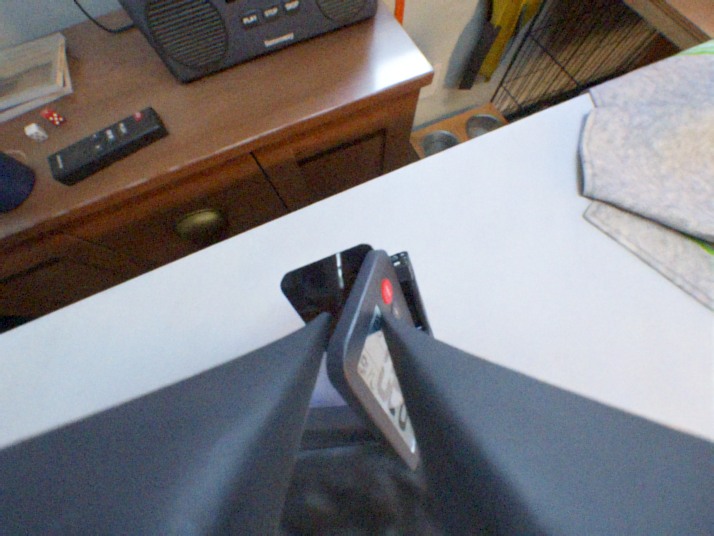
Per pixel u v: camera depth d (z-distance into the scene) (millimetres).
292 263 282
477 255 274
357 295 86
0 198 295
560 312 253
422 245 281
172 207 386
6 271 364
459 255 275
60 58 369
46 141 343
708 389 227
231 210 449
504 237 279
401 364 54
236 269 284
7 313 450
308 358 51
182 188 361
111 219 359
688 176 285
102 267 457
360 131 402
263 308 269
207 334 264
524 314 254
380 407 86
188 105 348
